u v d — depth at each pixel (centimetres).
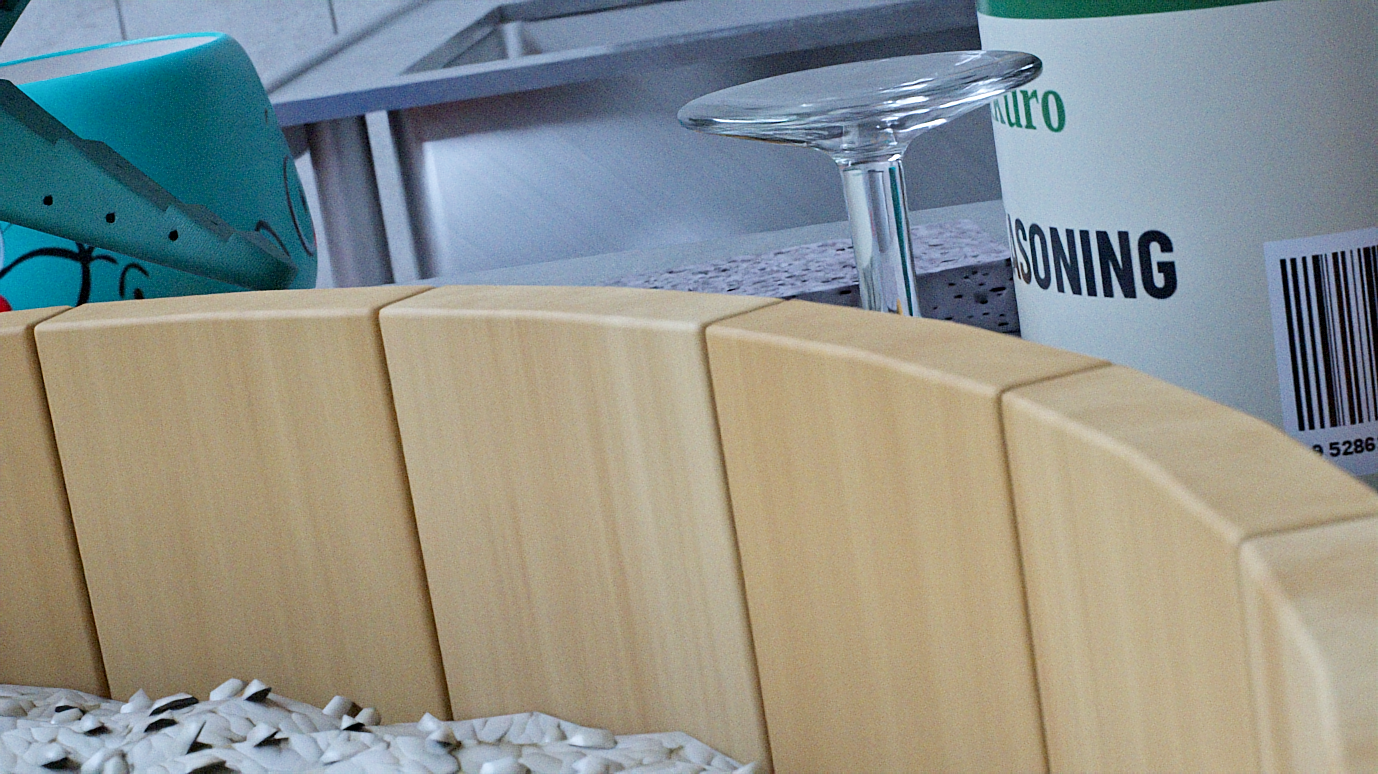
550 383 32.9
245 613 37.2
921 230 82.2
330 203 171.4
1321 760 17.6
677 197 170.3
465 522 34.5
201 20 270.8
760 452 30.1
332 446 35.6
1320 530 20.1
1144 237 46.2
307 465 35.9
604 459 32.5
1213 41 44.8
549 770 32.1
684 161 169.7
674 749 32.3
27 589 38.5
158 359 36.6
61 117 71.9
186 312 36.4
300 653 36.9
